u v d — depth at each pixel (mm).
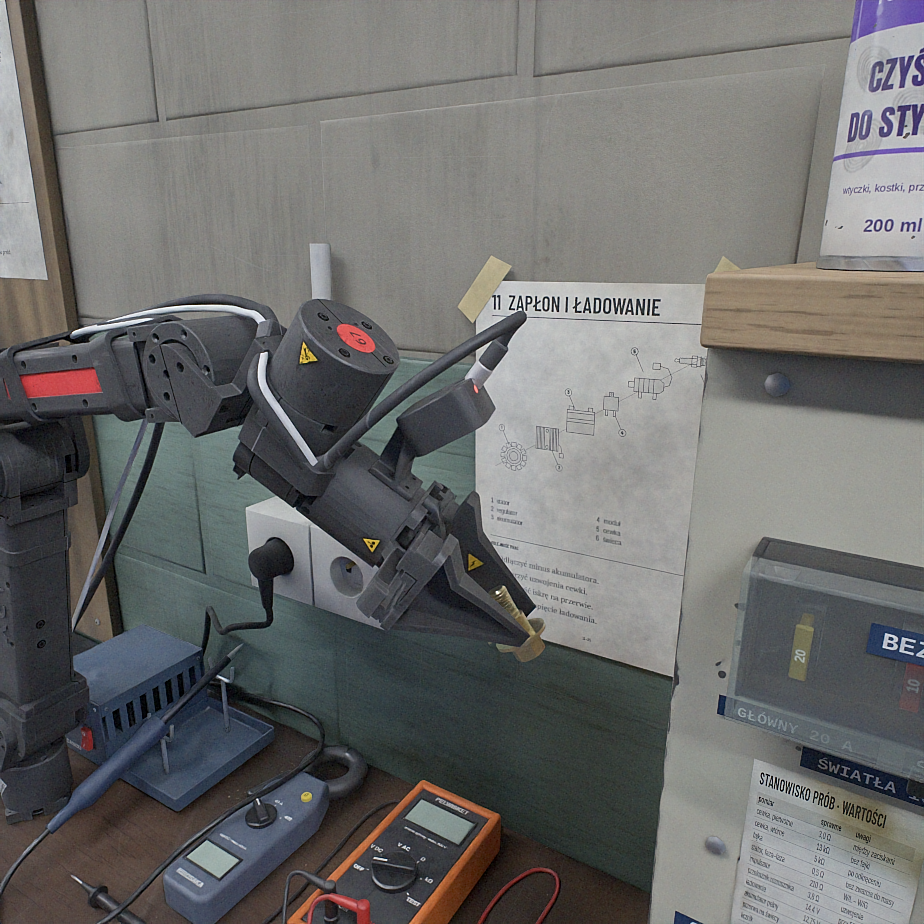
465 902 616
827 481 248
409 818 651
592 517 568
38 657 641
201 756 777
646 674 583
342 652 771
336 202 630
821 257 286
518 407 578
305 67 614
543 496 586
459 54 540
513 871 646
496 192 550
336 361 375
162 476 861
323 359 376
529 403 572
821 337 228
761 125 448
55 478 595
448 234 580
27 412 523
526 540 605
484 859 638
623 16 474
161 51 696
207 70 671
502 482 603
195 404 421
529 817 686
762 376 251
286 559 698
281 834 646
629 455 539
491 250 564
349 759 753
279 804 679
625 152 494
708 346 247
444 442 398
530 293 550
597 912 607
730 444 262
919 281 211
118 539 691
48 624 639
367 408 411
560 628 610
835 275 224
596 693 612
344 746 771
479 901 617
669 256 495
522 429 581
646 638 570
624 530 556
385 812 713
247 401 448
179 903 594
